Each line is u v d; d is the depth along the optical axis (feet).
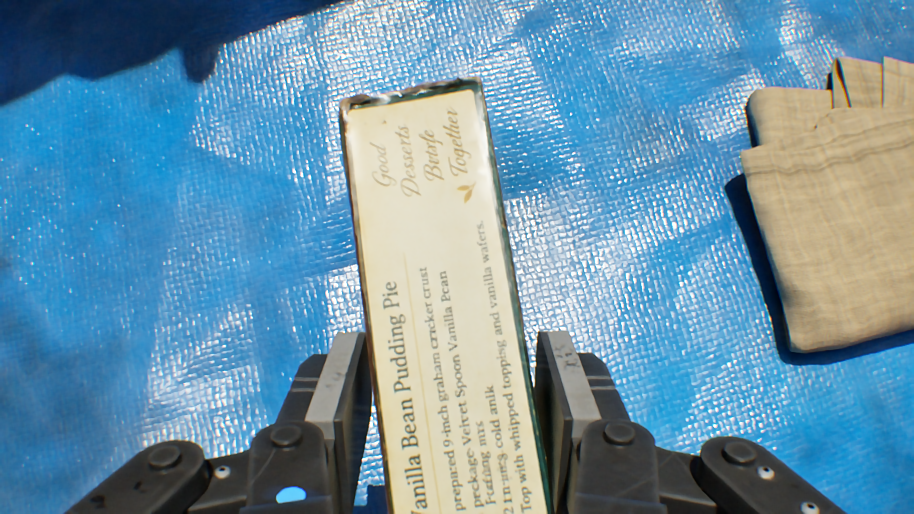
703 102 0.798
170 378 0.703
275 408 0.698
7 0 0.822
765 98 0.768
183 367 0.707
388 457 0.409
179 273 0.734
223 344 0.714
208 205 0.754
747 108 0.798
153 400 0.697
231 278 0.733
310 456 0.321
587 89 0.798
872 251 0.698
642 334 0.725
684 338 0.725
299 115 0.783
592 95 0.796
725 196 0.767
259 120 0.781
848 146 0.740
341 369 0.411
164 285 0.730
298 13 0.819
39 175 0.760
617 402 0.398
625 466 0.314
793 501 0.286
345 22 0.817
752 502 0.286
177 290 0.729
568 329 0.724
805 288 0.693
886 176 0.721
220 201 0.755
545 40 0.816
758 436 0.699
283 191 0.759
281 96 0.789
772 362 0.720
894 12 0.844
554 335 0.456
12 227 0.743
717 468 0.311
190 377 0.704
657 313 0.731
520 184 0.766
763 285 0.741
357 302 0.729
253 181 0.762
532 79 0.800
